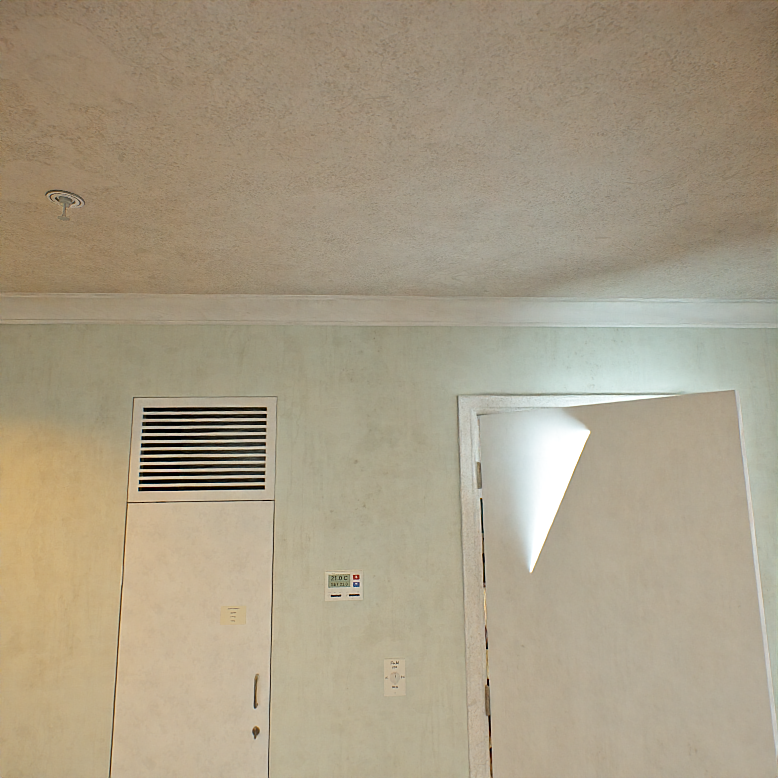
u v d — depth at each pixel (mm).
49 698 1741
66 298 1883
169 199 1239
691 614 1414
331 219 1347
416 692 1817
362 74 856
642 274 1759
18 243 1463
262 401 1940
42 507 1831
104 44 790
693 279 1812
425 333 2016
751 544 1334
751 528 1343
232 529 1863
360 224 1377
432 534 1902
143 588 1814
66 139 1012
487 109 943
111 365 1921
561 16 751
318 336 1987
